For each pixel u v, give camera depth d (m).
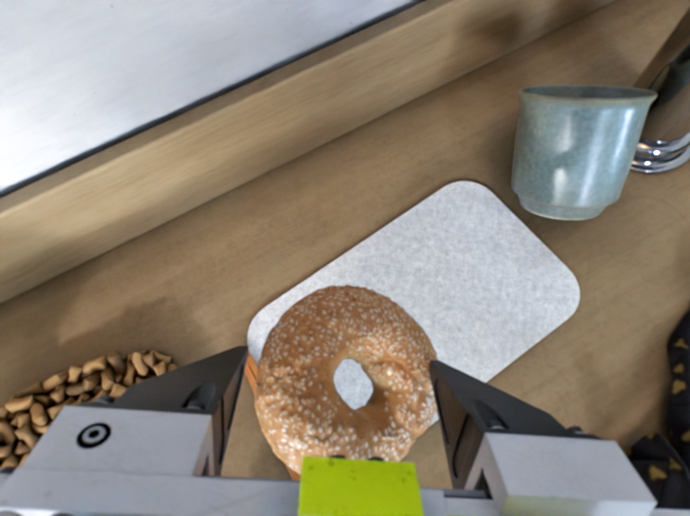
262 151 0.366
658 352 0.307
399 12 0.349
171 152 0.319
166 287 0.359
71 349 0.345
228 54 0.305
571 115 0.274
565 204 0.299
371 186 0.380
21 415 0.303
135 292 0.359
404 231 0.358
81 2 0.235
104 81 0.278
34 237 0.322
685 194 0.352
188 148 0.324
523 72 0.415
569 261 0.338
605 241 0.342
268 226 0.373
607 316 0.320
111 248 0.375
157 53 0.279
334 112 0.370
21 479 0.103
